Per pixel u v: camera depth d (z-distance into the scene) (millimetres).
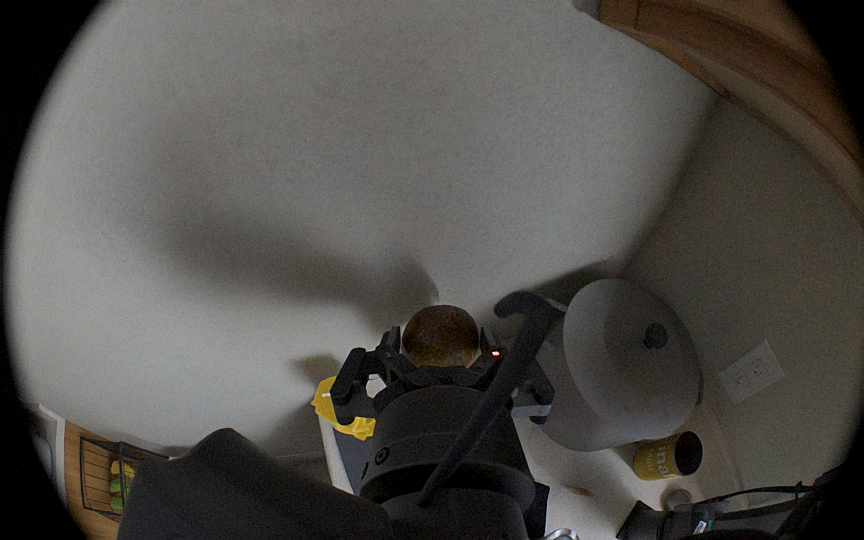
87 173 59
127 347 174
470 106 155
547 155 205
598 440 270
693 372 250
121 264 118
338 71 112
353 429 272
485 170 200
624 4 86
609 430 239
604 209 291
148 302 156
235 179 133
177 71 66
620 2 87
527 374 166
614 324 293
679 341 274
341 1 82
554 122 181
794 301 143
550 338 374
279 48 89
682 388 234
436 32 111
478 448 82
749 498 145
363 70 117
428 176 188
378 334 331
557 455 354
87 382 161
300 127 129
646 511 249
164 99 72
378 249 226
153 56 50
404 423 98
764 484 127
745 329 228
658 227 371
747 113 149
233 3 57
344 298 258
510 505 71
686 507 170
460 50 123
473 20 109
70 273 81
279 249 187
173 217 125
